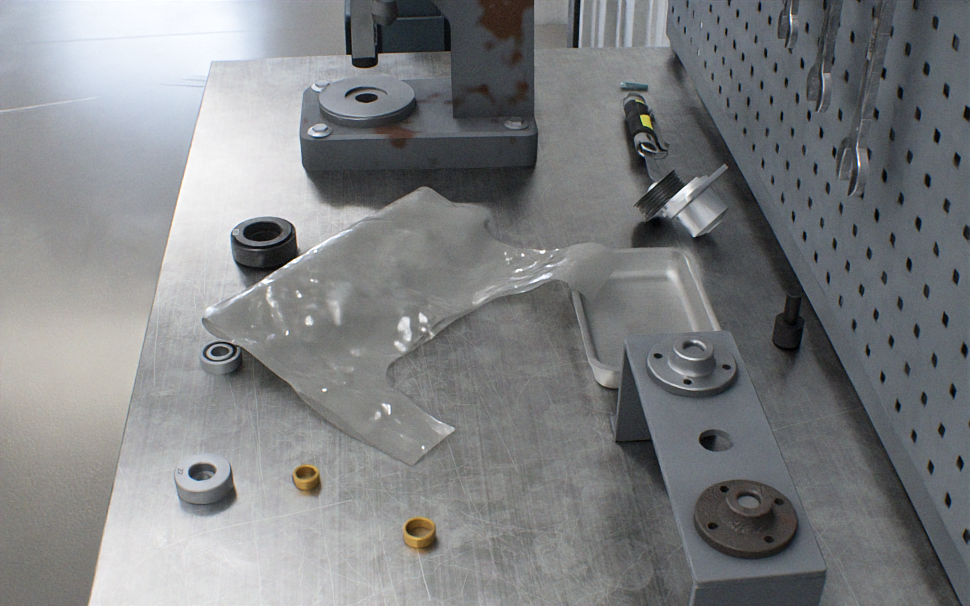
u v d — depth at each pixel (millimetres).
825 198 1143
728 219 1369
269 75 1684
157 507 989
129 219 3119
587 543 960
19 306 2796
